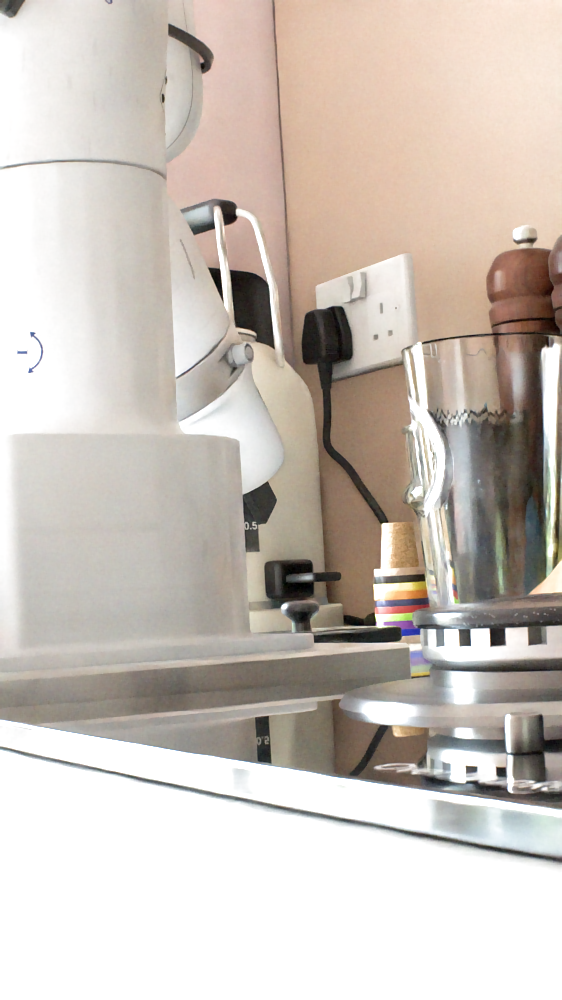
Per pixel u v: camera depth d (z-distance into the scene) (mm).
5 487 519
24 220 564
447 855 232
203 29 1466
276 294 1084
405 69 1305
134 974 190
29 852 253
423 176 1288
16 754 413
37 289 562
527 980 156
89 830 275
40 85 566
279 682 542
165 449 551
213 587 563
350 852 240
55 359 561
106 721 407
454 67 1243
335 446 1424
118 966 195
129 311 572
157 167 591
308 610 859
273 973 166
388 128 1331
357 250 1381
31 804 313
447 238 1262
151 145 587
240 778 301
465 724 347
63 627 525
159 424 578
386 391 1348
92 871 234
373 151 1353
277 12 1493
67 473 530
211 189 1460
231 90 1476
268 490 824
